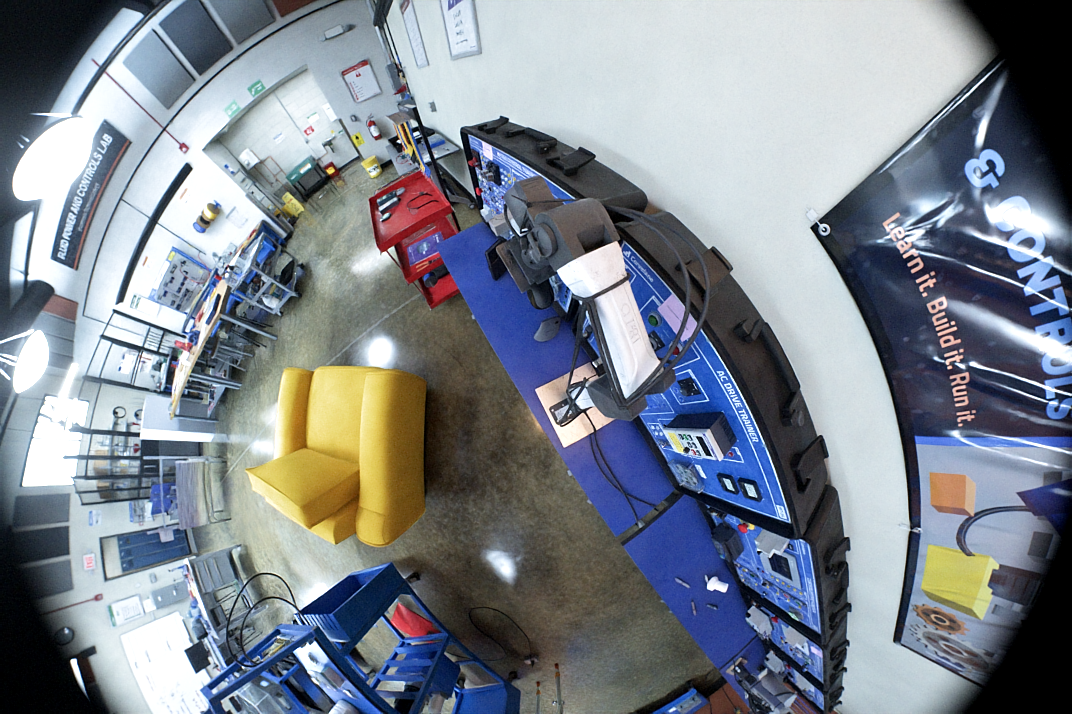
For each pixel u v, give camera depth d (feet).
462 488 4.179
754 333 0.719
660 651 2.246
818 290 0.661
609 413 0.991
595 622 2.947
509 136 1.368
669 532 1.804
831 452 0.731
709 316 0.793
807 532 0.473
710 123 0.673
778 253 0.846
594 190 1.067
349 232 6.870
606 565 3.537
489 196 2.349
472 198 6.650
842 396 0.628
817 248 0.555
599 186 1.084
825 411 0.793
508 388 4.821
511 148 1.246
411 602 3.076
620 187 1.089
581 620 3.000
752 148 0.572
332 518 1.987
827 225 0.422
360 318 5.469
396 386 3.286
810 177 0.371
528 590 3.377
